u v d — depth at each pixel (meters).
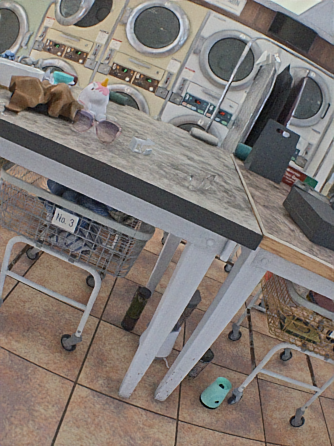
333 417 1.706
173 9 3.194
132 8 3.258
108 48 3.438
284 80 1.910
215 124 3.657
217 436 1.352
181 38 3.258
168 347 1.625
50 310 1.632
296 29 3.101
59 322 1.591
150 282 2.049
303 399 1.775
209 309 1.289
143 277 2.249
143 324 1.849
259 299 2.642
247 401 1.619
